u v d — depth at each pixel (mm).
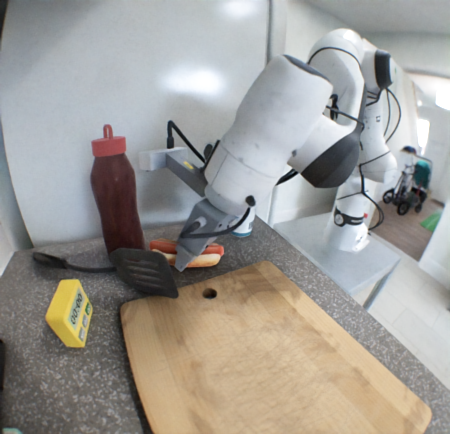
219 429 127
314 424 125
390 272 701
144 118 373
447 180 3684
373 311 1246
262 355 200
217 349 206
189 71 364
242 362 192
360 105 281
